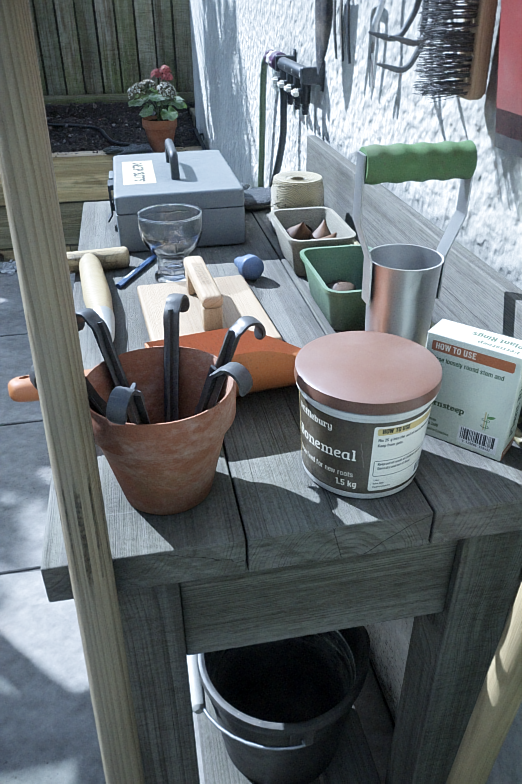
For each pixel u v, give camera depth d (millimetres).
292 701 982
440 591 620
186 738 647
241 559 489
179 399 534
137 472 463
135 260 958
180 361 523
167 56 3520
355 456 490
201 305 724
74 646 1313
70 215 3022
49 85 3482
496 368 519
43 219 357
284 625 601
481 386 534
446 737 746
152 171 1054
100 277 829
